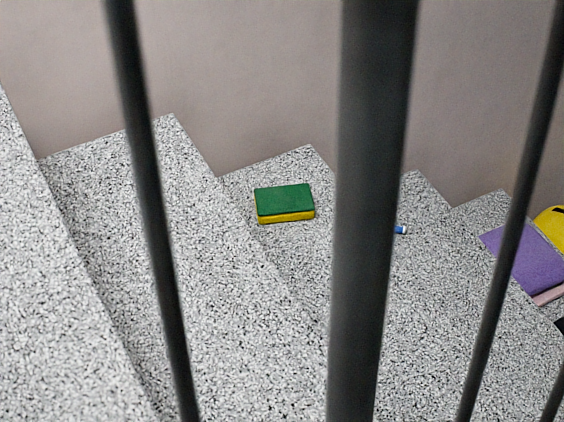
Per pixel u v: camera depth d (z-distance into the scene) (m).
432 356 1.361
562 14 0.502
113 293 1.225
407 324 1.402
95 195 1.353
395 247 1.749
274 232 1.538
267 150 1.706
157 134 1.444
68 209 1.334
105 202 1.343
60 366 0.930
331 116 1.726
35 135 1.427
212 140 1.621
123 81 0.389
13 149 1.160
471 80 1.853
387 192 0.508
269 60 1.557
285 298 1.214
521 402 1.506
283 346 1.161
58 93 1.394
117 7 0.360
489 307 0.703
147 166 0.427
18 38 1.295
